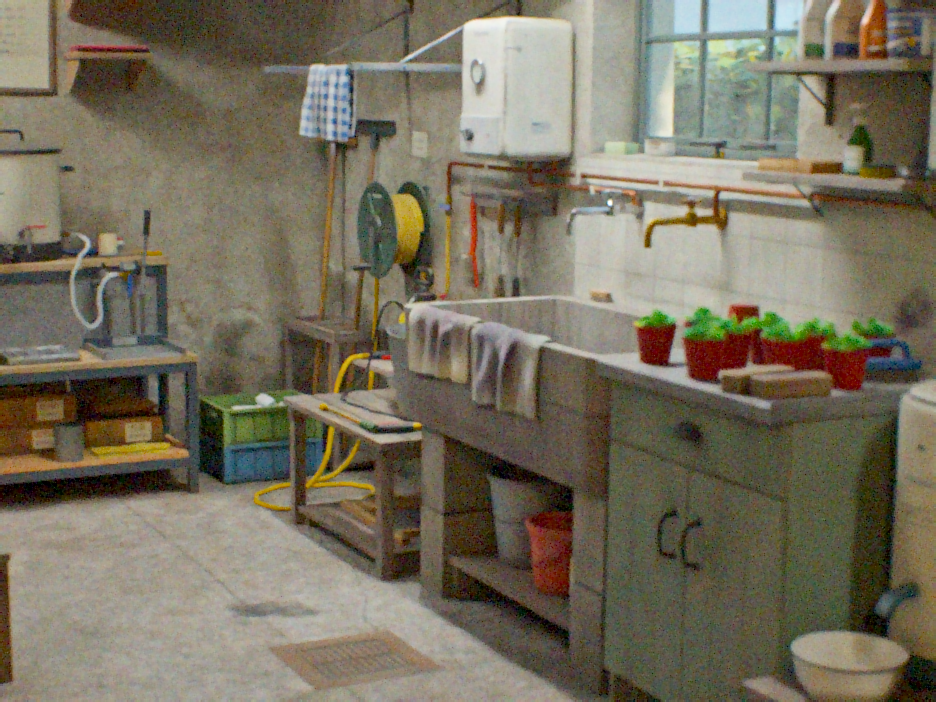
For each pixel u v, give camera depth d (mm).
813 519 3383
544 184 5169
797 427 3328
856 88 3912
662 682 3771
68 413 6037
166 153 6547
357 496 6065
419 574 5088
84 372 5820
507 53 4920
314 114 5478
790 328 3797
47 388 6147
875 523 3464
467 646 4427
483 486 4845
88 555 5249
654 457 3744
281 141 6763
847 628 3471
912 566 3249
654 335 3785
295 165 6806
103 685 4098
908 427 3244
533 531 4415
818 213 4055
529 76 4959
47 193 5997
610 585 3950
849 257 3962
